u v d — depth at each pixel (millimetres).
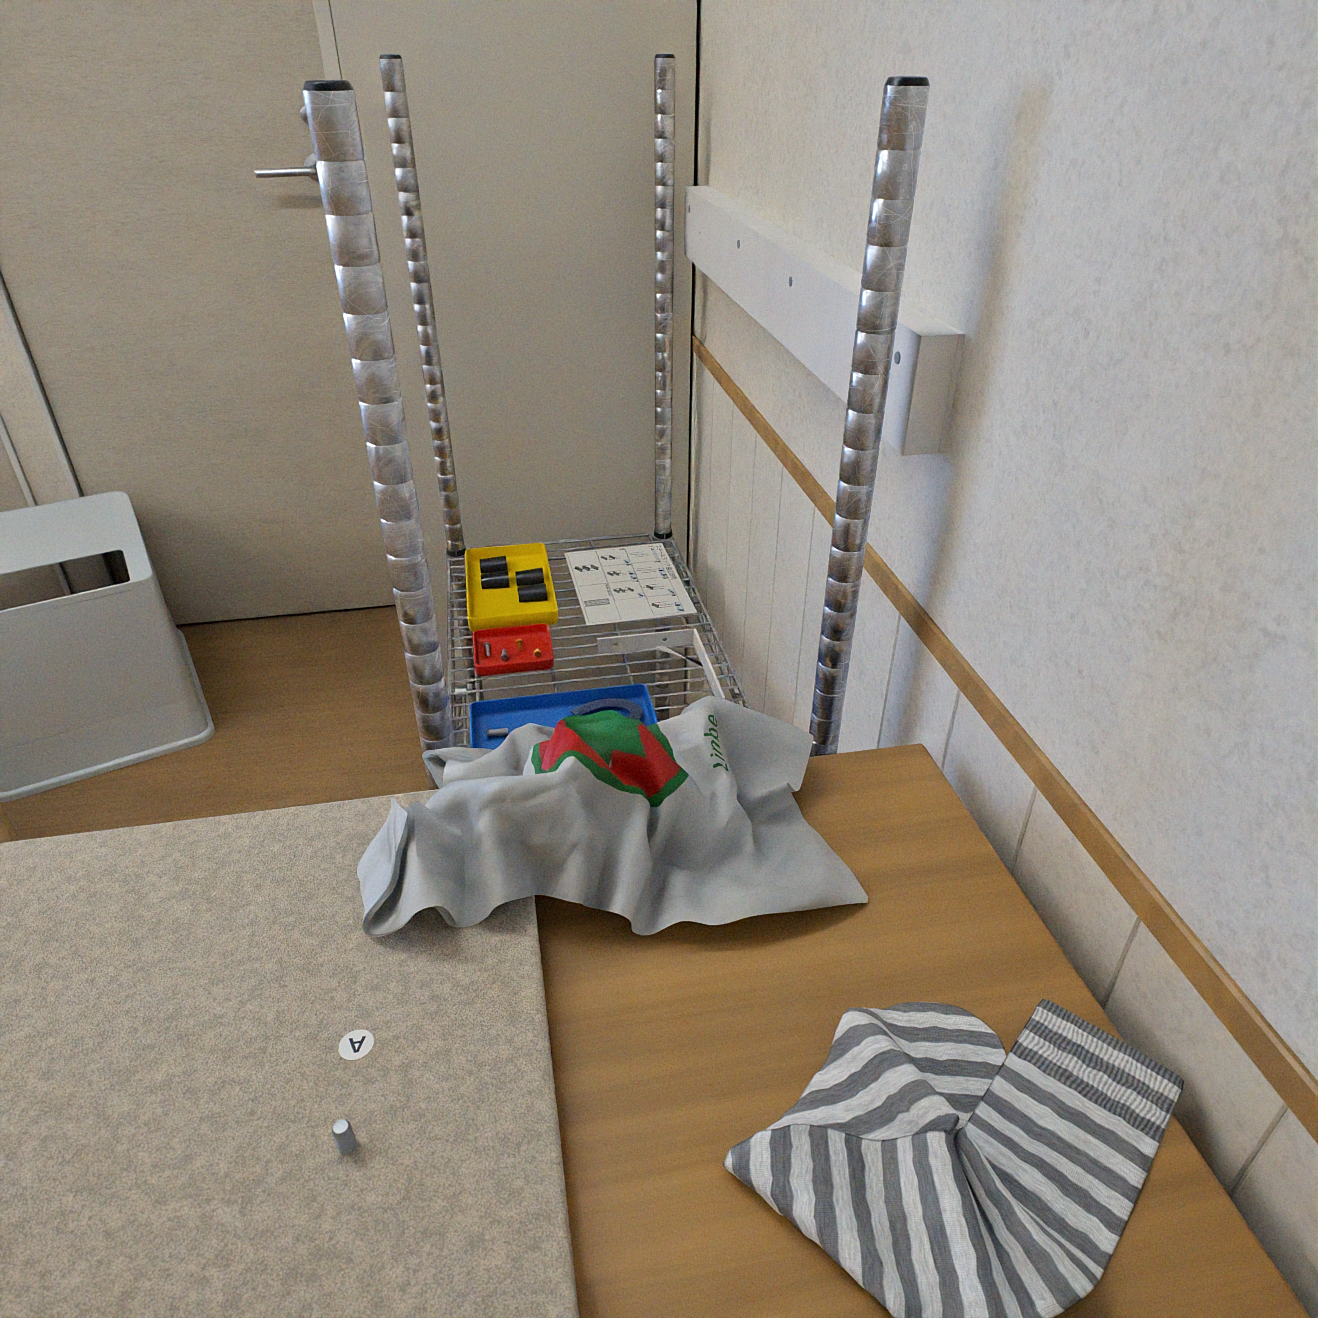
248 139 1796
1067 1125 432
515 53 1117
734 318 1130
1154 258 429
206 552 2231
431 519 1422
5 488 2065
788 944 522
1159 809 466
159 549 2205
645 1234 396
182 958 484
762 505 1090
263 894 520
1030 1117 436
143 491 2124
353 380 2077
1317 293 349
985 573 609
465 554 1336
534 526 1460
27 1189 387
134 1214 379
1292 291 359
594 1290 378
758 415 1063
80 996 465
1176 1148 426
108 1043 443
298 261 1927
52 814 1768
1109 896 511
